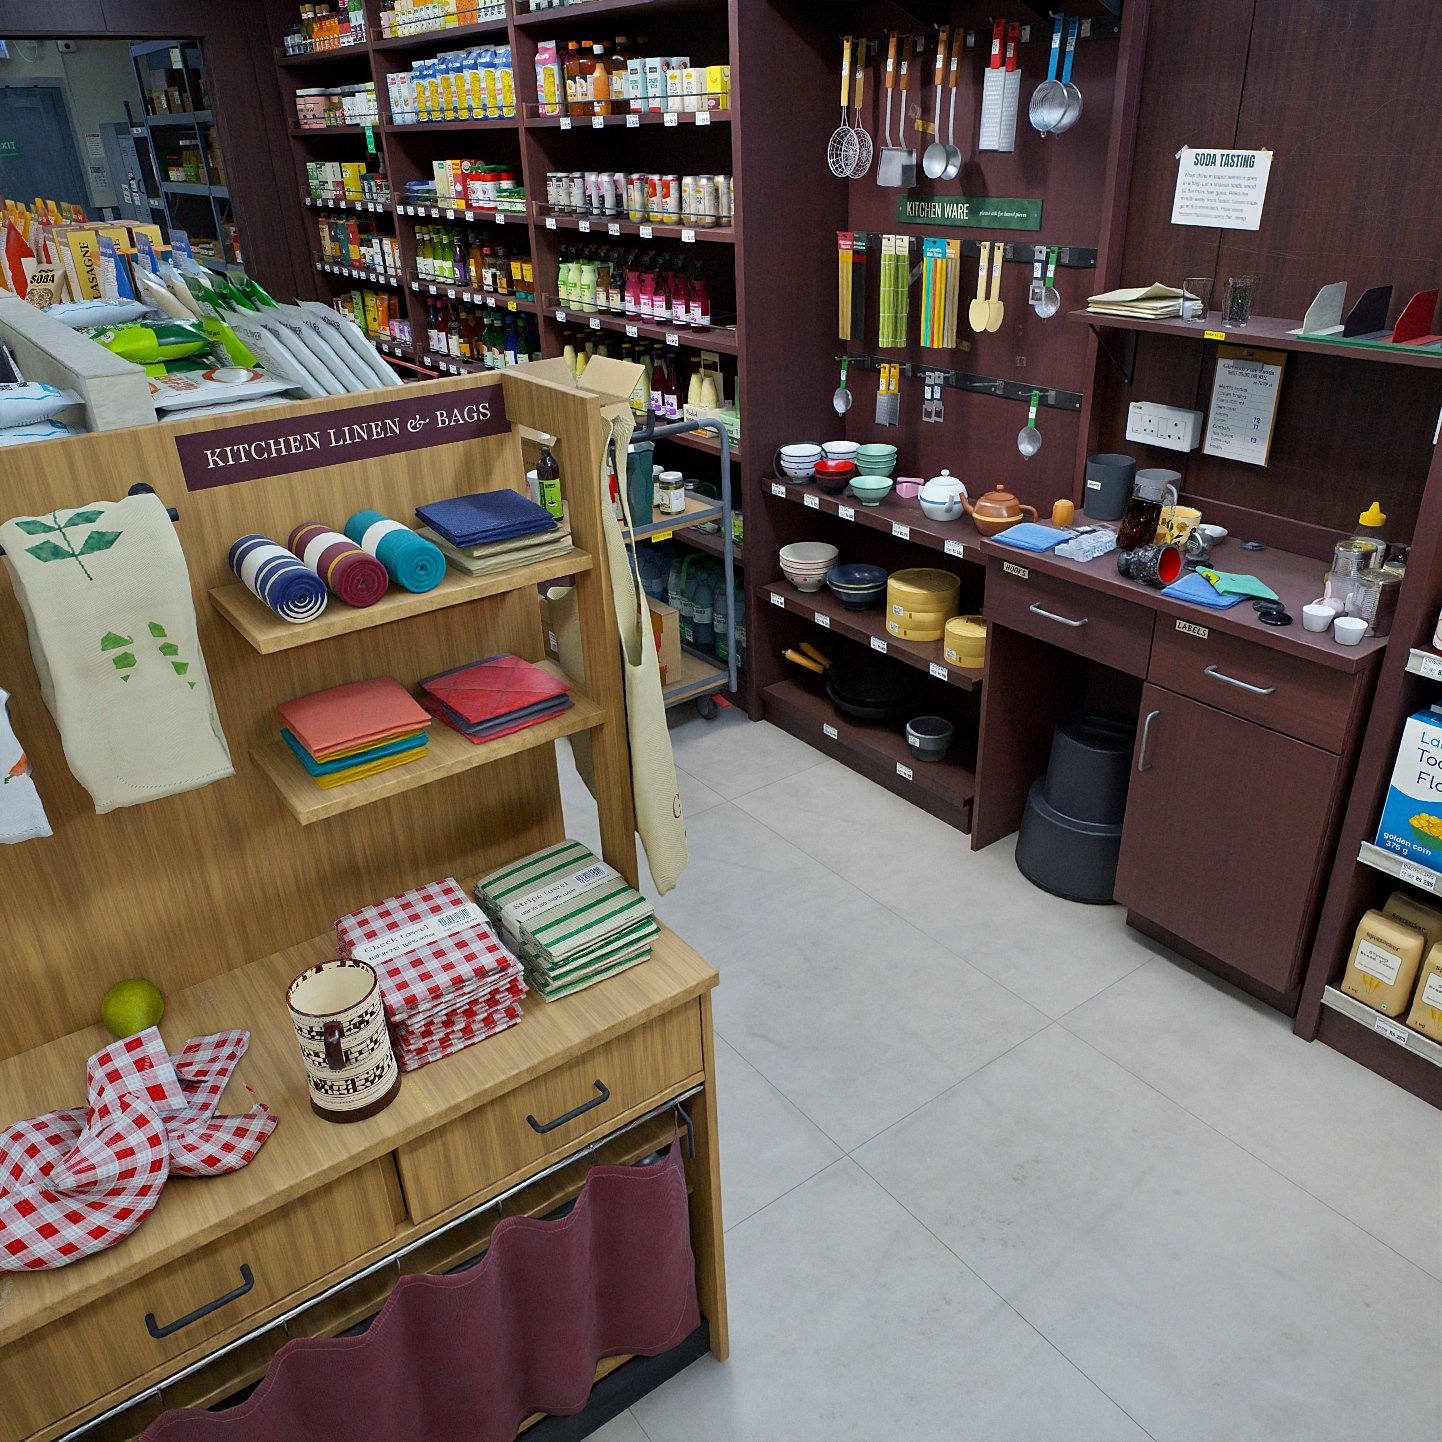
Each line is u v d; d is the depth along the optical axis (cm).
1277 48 232.2
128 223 246.0
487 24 393.8
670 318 360.0
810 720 363.2
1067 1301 196.4
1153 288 248.2
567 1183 161.3
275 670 144.1
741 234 319.5
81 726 118.3
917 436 340.8
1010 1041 251.4
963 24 286.8
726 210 340.9
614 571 141.5
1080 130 269.8
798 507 365.3
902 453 347.9
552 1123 142.0
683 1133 170.3
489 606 158.5
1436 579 202.5
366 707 140.6
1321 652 214.2
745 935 287.0
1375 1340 188.4
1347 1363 185.2
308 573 123.7
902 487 332.7
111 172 878.6
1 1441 115.9
